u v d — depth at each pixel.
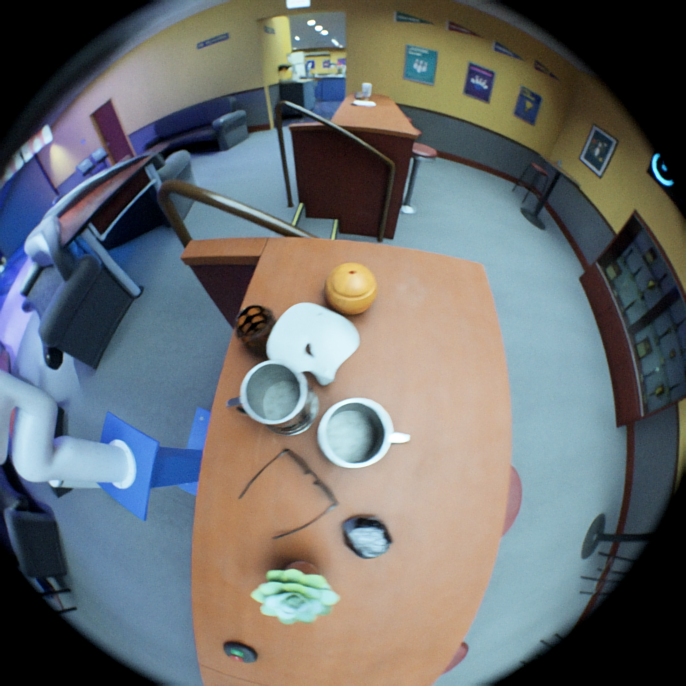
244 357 0.464
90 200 0.982
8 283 2.607
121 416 1.084
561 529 0.816
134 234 1.787
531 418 1.306
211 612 0.216
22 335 1.441
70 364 1.240
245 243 0.610
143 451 0.408
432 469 0.360
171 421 1.087
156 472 0.472
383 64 1.769
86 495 0.808
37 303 1.034
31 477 0.114
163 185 0.461
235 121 2.455
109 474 0.311
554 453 1.151
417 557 0.286
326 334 0.460
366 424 0.389
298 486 0.359
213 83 2.064
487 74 1.310
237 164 2.380
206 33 0.993
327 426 0.390
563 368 1.448
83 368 1.224
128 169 1.114
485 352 0.452
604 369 1.383
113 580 0.523
